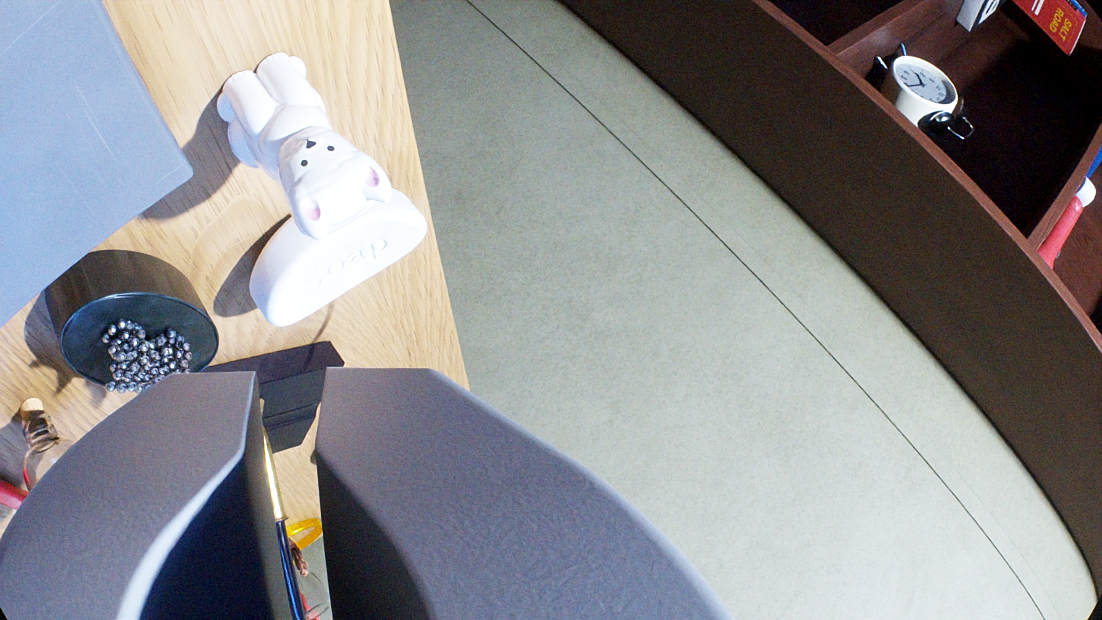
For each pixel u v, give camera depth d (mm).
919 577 757
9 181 192
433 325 554
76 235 232
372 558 67
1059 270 932
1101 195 1004
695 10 892
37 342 286
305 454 574
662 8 943
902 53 889
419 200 422
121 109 211
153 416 78
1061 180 900
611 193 975
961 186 696
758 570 767
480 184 977
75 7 168
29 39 161
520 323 891
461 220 953
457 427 84
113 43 190
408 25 1109
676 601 57
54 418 330
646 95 1052
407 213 370
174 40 236
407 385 94
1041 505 788
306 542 716
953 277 778
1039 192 994
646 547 64
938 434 835
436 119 1025
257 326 406
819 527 787
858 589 754
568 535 64
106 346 287
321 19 278
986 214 684
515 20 1116
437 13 1122
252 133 264
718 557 773
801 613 744
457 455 77
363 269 386
